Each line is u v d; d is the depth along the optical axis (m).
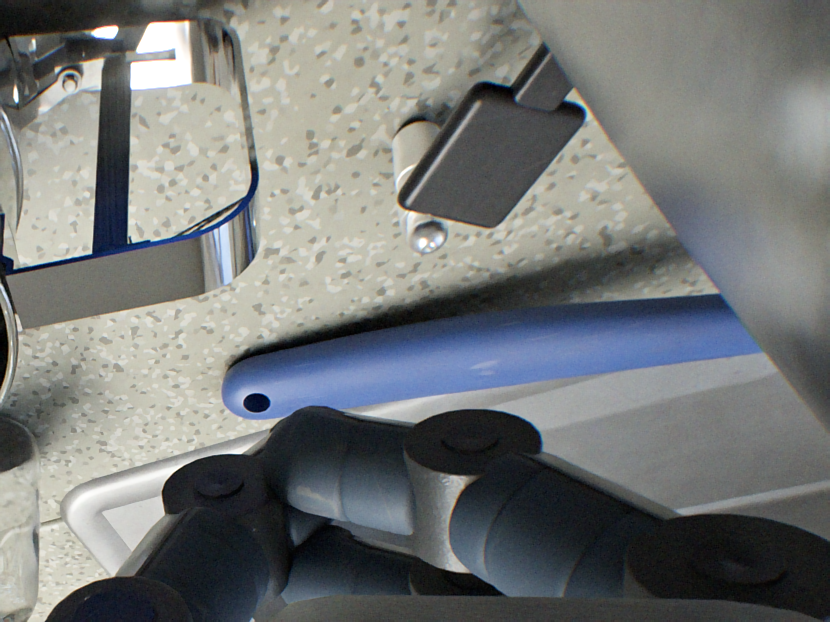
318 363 0.313
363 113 0.259
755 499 0.675
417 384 0.310
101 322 0.315
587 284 0.305
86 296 0.194
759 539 0.109
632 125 0.117
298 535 0.158
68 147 0.266
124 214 0.203
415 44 0.246
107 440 0.361
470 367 0.302
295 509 0.156
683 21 0.098
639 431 0.623
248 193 0.190
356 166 0.271
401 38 0.244
